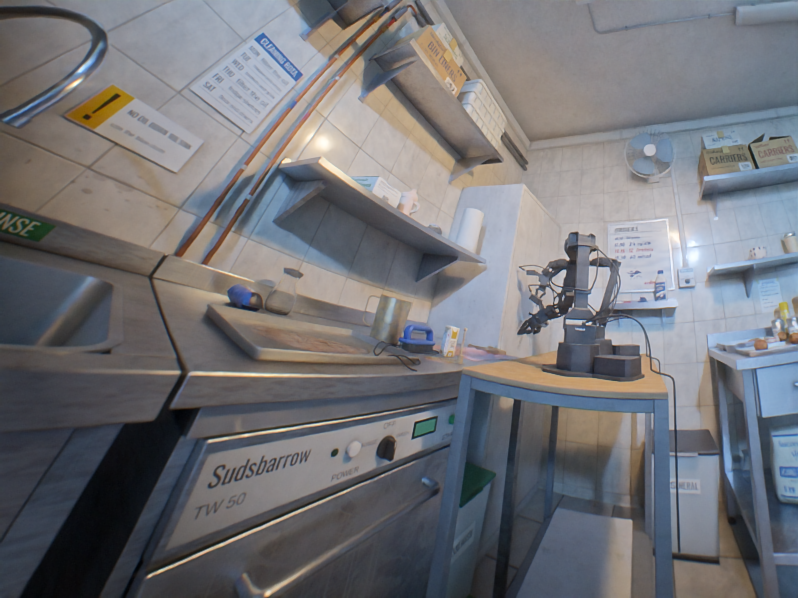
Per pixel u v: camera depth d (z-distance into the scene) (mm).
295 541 138
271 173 617
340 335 515
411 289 1098
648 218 1947
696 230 1775
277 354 239
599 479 930
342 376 285
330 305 696
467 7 1681
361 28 1020
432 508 316
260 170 584
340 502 201
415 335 950
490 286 1190
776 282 1369
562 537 473
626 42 1848
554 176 2437
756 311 1308
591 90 2223
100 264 215
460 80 1345
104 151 249
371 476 255
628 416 1134
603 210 2095
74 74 153
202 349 174
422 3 1435
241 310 329
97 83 241
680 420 1050
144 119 316
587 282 790
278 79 657
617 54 1933
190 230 381
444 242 980
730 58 1856
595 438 1087
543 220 1746
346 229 856
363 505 223
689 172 2084
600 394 418
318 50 814
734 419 969
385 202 749
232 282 438
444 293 1212
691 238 1751
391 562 209
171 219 348
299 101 736
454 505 296
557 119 2523
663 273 1579
